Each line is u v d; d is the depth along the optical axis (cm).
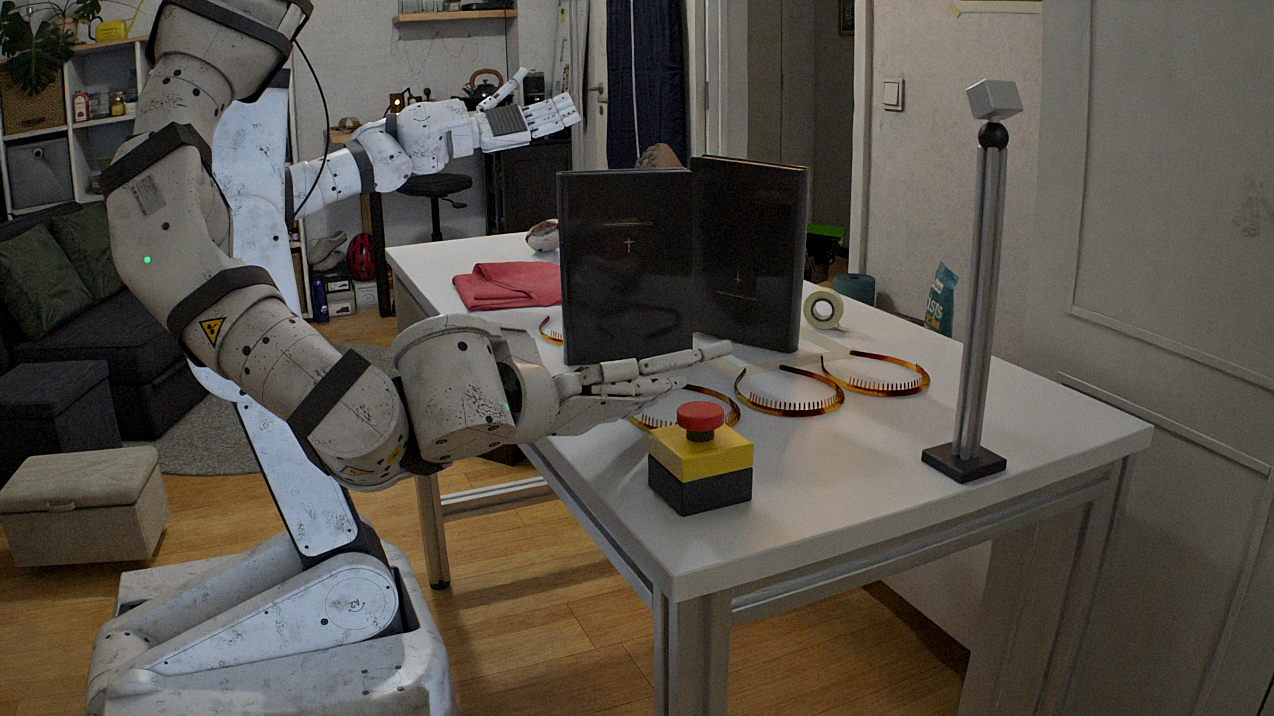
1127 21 88.2
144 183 66.3
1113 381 100.2
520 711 164.8
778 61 520.8
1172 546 93.4
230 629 116.1
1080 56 96.1
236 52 76.2
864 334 121.2
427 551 200.9
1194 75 81.4
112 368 273.5
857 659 178.1
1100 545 92.6
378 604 125.1
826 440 88.2
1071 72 98.1
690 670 70.7
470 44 448.2
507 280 147.1
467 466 269.6
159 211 65.6
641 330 110.1
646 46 313.0
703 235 115.7
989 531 82.0
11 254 271.2
